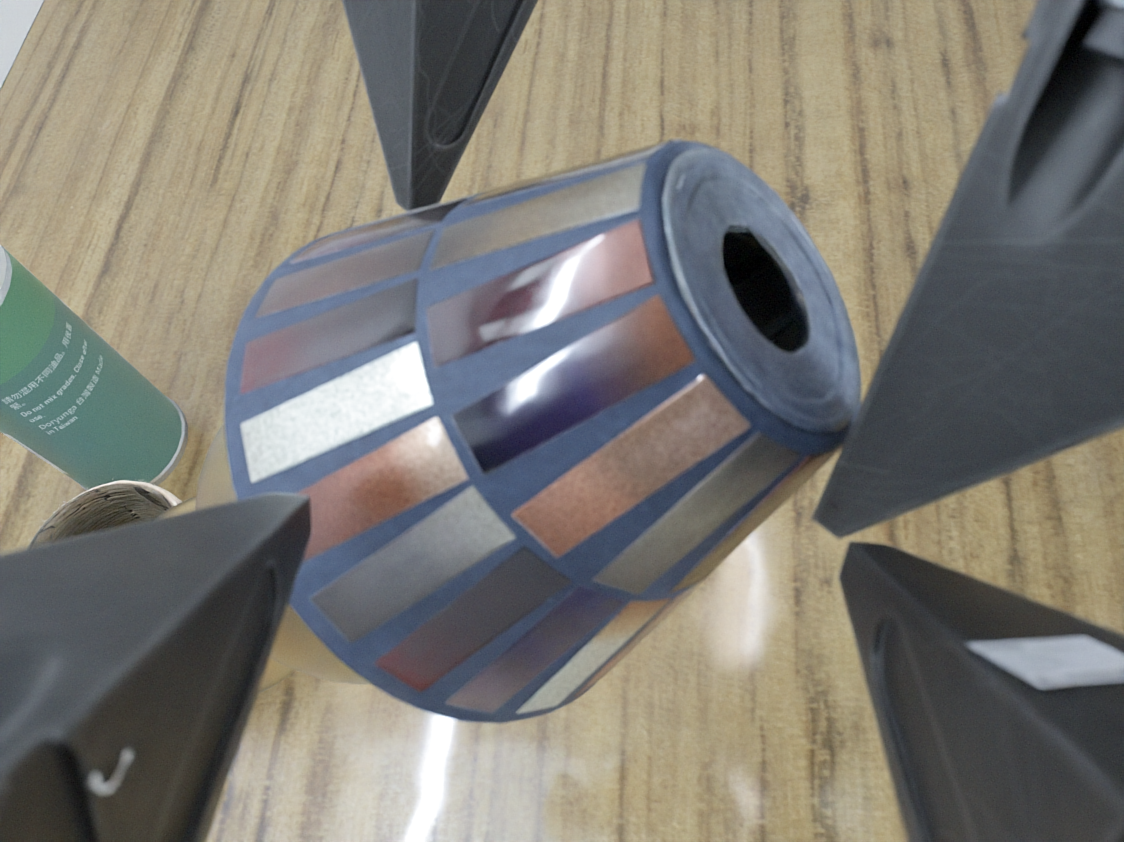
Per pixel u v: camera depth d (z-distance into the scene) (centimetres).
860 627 9.4
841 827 36.3
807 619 40.3
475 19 14.0
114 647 5.9
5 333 37.8
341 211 56.2
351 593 11.0
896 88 53.6
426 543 10.5
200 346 53.0
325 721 41.6
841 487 10.3
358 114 59.9
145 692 5.9
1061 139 7.6
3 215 60.9
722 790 37.7
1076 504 40.7
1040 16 7.2
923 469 9.4
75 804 5.3
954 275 8.4
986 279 8.2
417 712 41.2
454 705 12.0
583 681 12.9
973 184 8.0
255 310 12.2
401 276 11.0
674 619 41.2
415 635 11.1
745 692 39.3
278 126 60.6
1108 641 7.6
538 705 12.7
